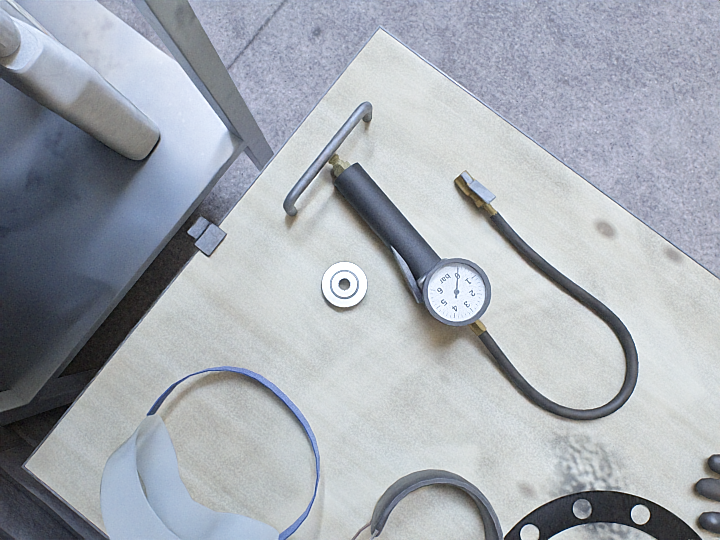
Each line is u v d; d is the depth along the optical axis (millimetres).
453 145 459
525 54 853
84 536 547
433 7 860
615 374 442
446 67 850
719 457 423
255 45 852
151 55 621
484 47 854
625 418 438
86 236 600
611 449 436
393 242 423
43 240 600
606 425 438
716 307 447
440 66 851
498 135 460
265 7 858
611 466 435
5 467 554
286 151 458
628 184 834
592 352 443
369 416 437
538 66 851
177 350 441
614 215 454
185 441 435
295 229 451
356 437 436
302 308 445
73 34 623
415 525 429
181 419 436
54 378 597
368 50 467
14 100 615
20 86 428
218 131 613
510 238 442
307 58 850
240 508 430
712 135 842
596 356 443
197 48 411
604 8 861
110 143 538
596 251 451
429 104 462
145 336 442
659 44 856
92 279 596
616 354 443
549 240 452
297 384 439
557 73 851
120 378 439
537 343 444
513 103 845
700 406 440
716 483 422
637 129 843
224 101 507
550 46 855
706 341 445
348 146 459
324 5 859
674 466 435
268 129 839
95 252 599
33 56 402
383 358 442
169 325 443
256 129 621
